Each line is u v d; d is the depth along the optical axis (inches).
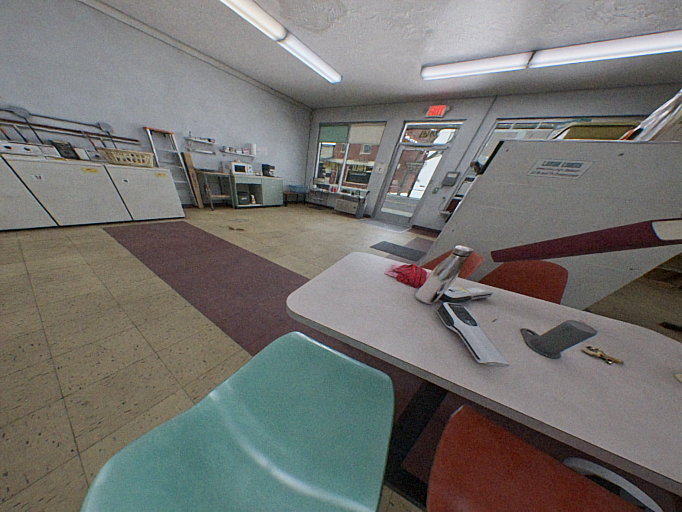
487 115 126.95
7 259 62.39
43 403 29.60
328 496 14.53
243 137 157.33
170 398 32.19
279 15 79.98
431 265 49.05
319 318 19.71
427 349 17.63
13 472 23.22
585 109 105.74
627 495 22.74
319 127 196.38
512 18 68.01
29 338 38.86
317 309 20.98
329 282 26.56
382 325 19.86
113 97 100.53
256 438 17.66
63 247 73.63
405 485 19.39
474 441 19.13
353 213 209.65
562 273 38.83
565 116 110.63
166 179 109.12
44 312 45.10
